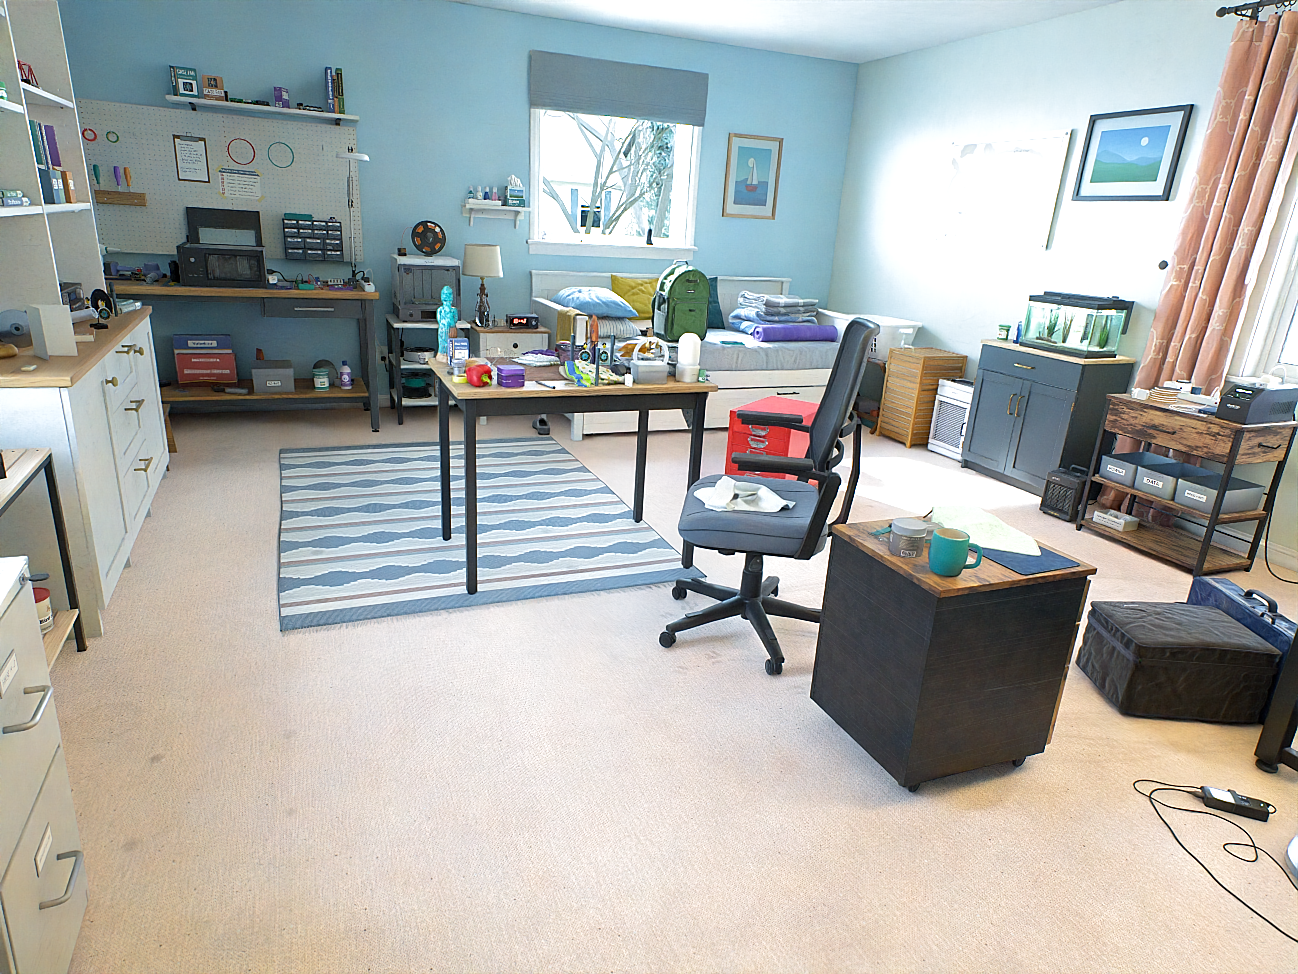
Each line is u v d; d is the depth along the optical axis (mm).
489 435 4997
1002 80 4882
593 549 3386
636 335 5259
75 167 3437
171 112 4577
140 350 3289
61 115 3370
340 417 5197
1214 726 2422
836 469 4725
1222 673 2376
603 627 2765
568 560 3265
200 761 2015
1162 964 1620
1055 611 1975
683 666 2555
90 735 2090
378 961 1517
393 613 2767
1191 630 2417
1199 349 3841
